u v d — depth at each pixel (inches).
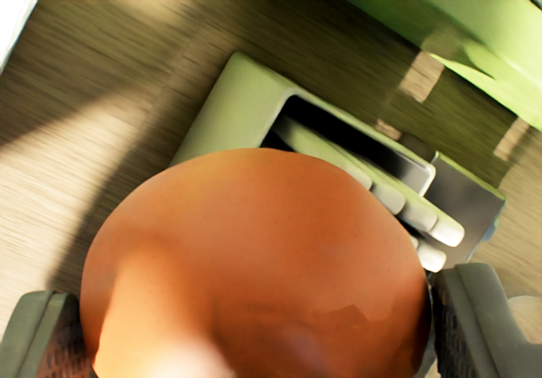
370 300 5.87
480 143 16.26
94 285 6.41
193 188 6.13
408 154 12.87
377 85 15.01
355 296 5.79
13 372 5.62
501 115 16.21
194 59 13.65
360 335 5.85
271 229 5.80
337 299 5.75
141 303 5.96
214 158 6.42
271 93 12.10
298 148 11.68
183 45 13.50
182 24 13.37
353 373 5.93
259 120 12.07
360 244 5.95
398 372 6.25
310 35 14.22
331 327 5.76
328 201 5.99
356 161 11.90
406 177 13.62
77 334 6.81
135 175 13.99
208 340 5.81
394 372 6.23
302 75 14.43
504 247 17.43
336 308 5.74
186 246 5.85
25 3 11.27
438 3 9.43
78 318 6.90
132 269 6.02
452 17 9.57
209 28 13.56
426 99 15.47
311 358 5.79
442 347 6.53
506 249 17.48
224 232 5.83
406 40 14.90
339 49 14.50
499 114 16.19
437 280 6.76
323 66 14.51
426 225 11.35
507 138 16.46
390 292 6.01
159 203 6.16
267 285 5.68
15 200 13.40
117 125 13.58
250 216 5.86
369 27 14.55
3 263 13.69
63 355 6.30
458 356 5.97
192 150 13.52
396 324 6.05
